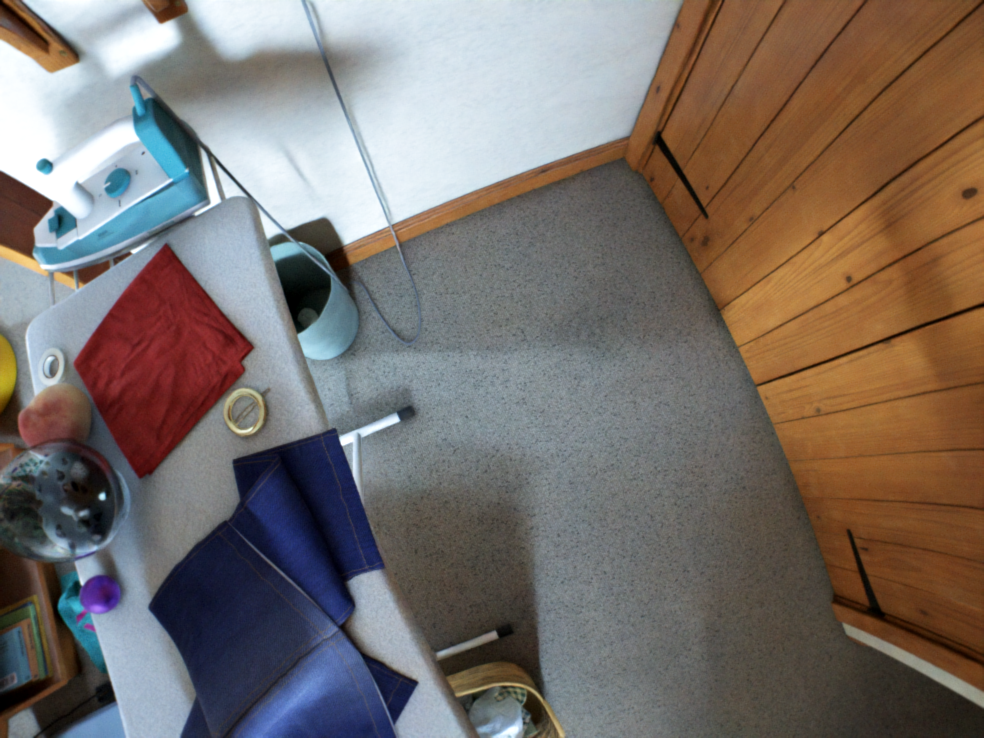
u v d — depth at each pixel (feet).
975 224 1.816
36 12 1.501
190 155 1.681
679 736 3.864
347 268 4.748
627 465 4.393
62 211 1.592
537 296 4.685
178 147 1.567
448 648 4.036
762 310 3.913
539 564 4.234
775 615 4.085
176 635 1.386
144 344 1.637
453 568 4.230
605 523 4.298
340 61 2.477
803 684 3.926
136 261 1.718
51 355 1.619
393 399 4.512
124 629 1.444
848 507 3.538
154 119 1.392
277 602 1.432
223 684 1.234
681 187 4.313
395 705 1.411
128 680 1.407
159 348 1.634
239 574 1.462
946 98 1.730
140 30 1.692
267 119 2.628
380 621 1.478
